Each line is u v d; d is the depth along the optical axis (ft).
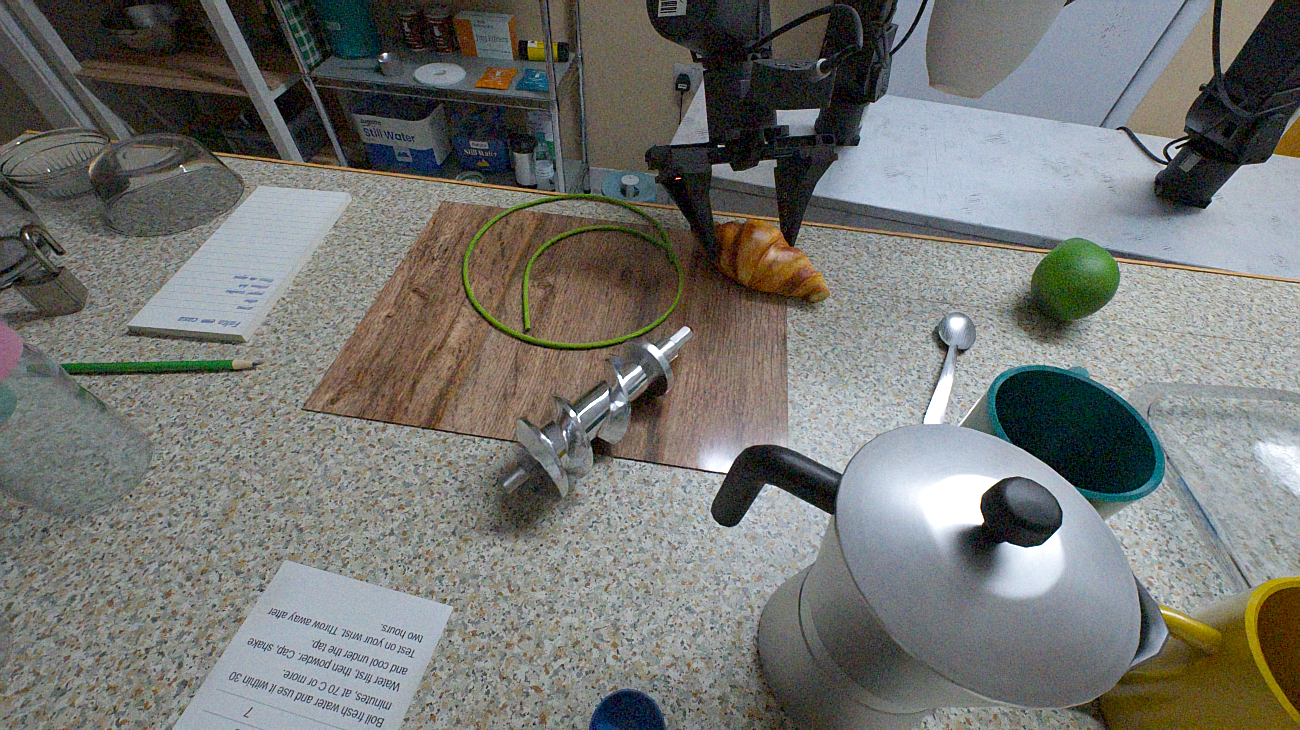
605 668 0.947
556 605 1.010
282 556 1.051
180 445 1.196
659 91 6.025
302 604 0.995
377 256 1.613
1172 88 5.263
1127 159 2.487
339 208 1.723
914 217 2.185
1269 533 1.144
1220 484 1.215
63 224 1.661
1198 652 0.774
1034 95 3.816
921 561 0.551
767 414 1.291
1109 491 0.960
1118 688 0.895
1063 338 1.486
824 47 2.245
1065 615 0.522
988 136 2.583
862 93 2.245
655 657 0.960
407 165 6.282
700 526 1.116
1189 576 1.081
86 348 1.360
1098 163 2.457
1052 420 1.063
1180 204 2.267
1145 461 0.902
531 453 1.043
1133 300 1.594
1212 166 2.141
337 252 1.619
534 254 1.612
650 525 1.114
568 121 6.448
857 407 1.318
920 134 2.575
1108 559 0.571
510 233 1.693
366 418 1.251
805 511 1.143
